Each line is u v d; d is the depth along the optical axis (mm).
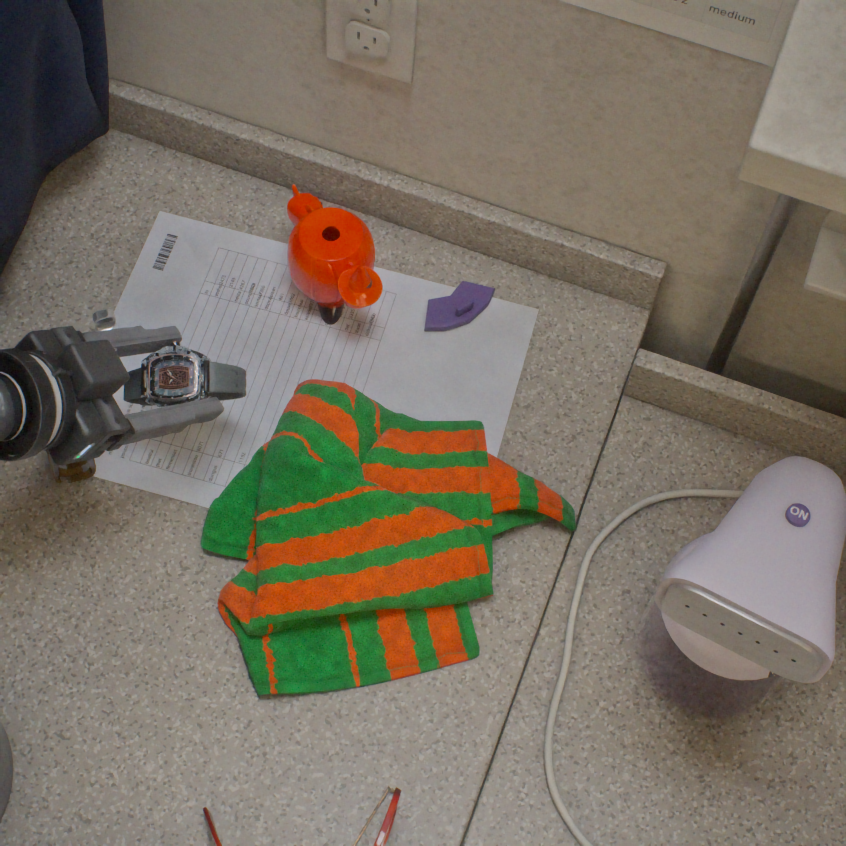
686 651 997
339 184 1248
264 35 1151
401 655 1080
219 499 1101
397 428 1143
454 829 1026
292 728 1054
